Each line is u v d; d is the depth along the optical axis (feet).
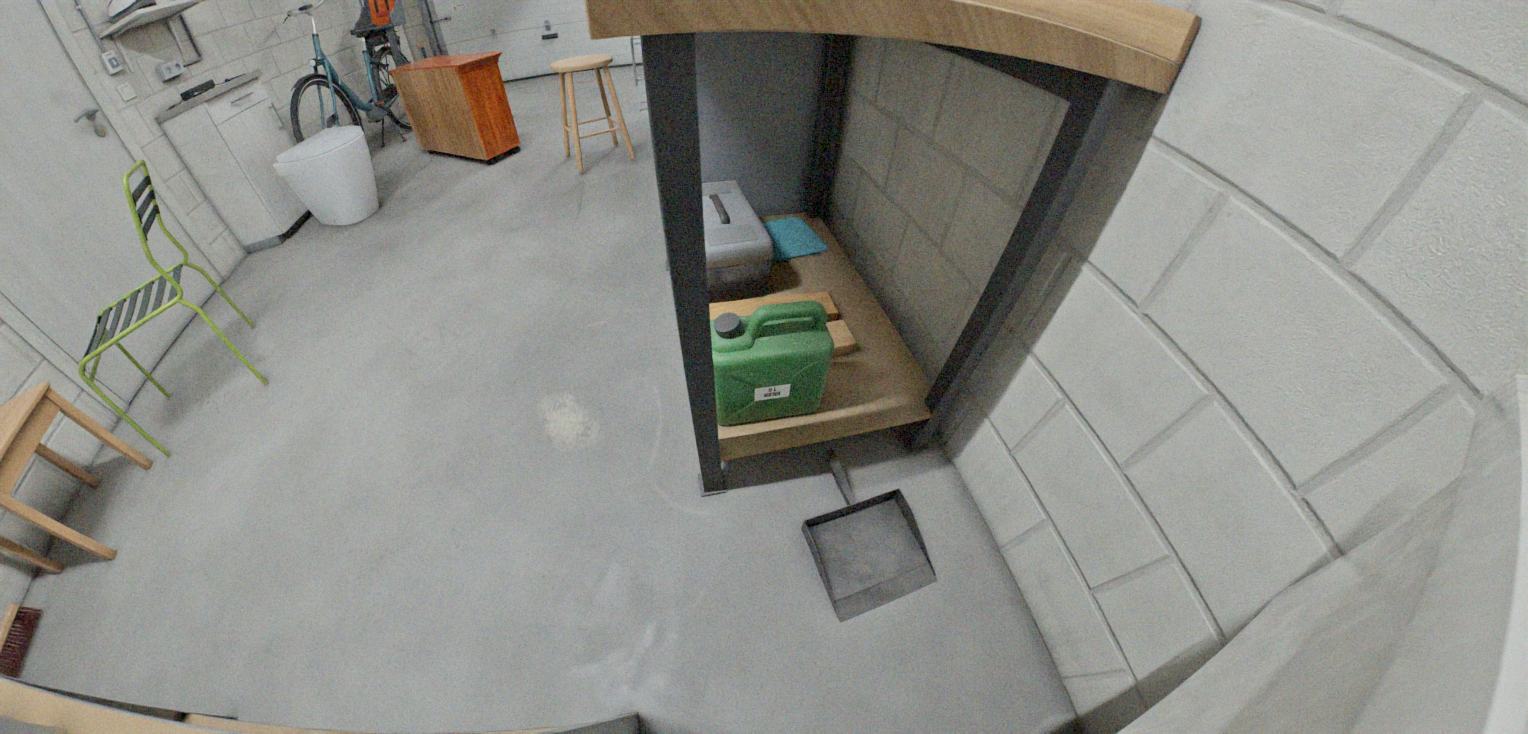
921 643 2.372
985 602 2.528
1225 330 1.198
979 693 2.146
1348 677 0.199
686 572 2.667
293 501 2.702
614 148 7.610
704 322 1.753
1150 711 0.501
